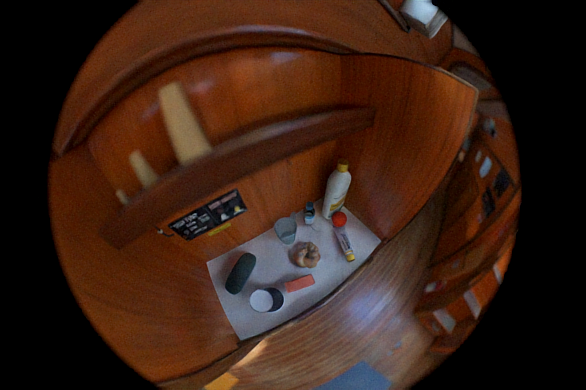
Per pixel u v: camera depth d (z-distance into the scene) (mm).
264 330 245
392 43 127
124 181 134
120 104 70
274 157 176
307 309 279
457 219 631
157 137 149
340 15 75
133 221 97
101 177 84
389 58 130
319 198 575
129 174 138
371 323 602
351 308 767
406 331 373
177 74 111
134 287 79
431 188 186
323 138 204
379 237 404
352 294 860
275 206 435
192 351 73
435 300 342
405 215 279
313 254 391
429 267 725
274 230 497
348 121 212
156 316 79
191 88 140
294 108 266
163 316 93
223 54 130
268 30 90
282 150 176
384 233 375
